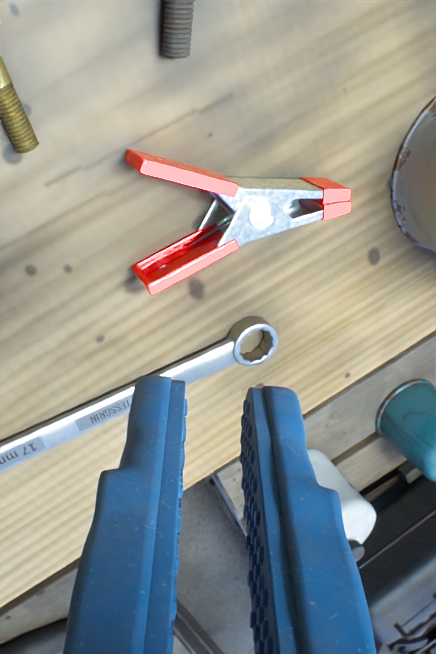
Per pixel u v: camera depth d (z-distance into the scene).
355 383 1.261
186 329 0.326
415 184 0.322
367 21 0.290
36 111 0.250
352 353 0.383
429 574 1.264
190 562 1.734
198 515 1.663
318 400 0.390
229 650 2.000
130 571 0.094
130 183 0.279
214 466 0.379
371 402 1.293
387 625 1.275
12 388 0.300
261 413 0.135
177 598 1.780
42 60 0.243
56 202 0.269
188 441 0.361
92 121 0.260
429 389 1.288
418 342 1.287
